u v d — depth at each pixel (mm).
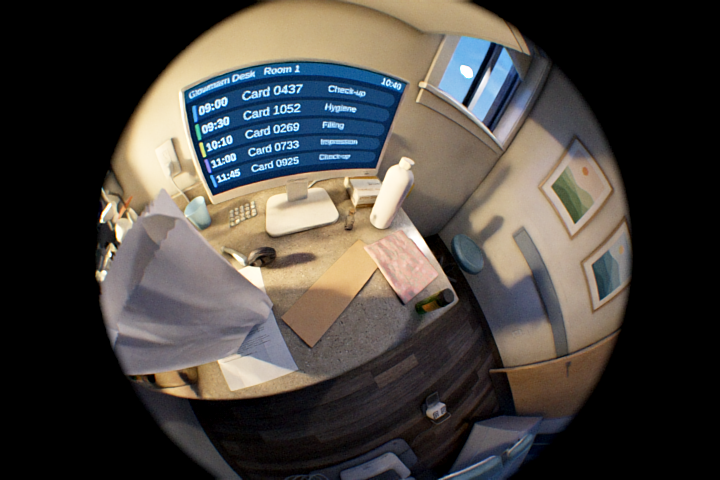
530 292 804
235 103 109
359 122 250
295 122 199
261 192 400
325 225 389
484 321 1301
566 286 453
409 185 306
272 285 281
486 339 1258
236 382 155
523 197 748
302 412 649
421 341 1144
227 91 81
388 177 308
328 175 343
